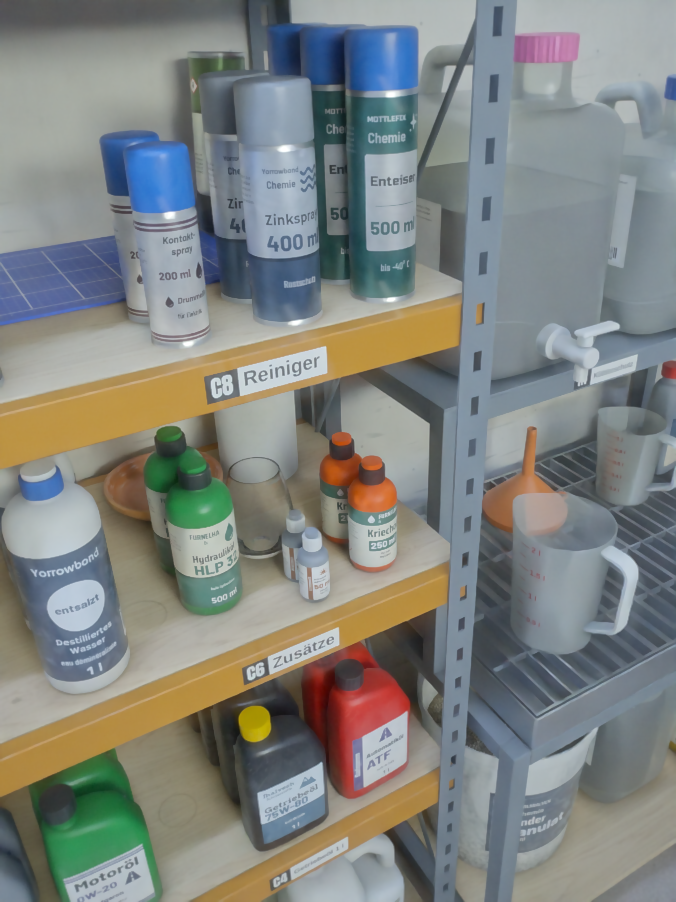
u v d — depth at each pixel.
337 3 1.038
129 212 0.683
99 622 0.750
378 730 1.041
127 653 0.806
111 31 0.921
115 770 0.959
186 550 0.827
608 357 1.073
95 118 0.952
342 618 0.868
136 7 0.924
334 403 1.263
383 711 1.033
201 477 0.805
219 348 0.677
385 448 1.417
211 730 1.097
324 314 0.740
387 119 0.678
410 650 1.228
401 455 1.445
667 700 1.543
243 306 0.765
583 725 1.098
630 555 1.328
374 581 0.917
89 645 0.752
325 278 0.813
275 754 0.950
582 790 1.571
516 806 1.102
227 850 1.033
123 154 0.615
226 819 1.072
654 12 1.301
